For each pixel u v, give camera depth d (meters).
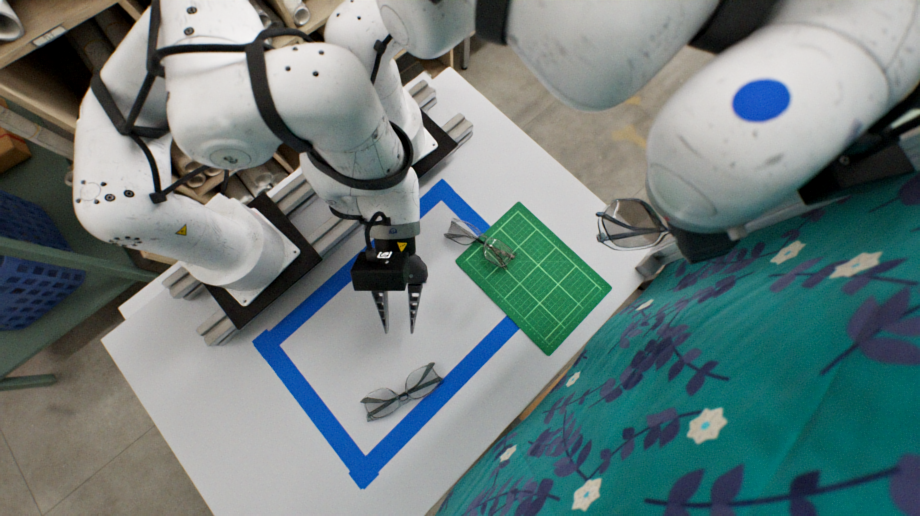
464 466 0.577
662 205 0.235
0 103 1.495
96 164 0.359
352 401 0.604
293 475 0.575
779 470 0.192
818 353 0.225
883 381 0.182
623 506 0.262
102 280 1.326
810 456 0.185
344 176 0.378
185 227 0.423
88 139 0.366
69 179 1.157
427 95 0.717
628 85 0.183
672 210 0.227
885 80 0.153
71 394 1.427
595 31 0.167
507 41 0.211
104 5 0.710
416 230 0.518
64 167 1.451
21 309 1.212
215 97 0.263
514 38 0.198
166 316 0.644
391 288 0.445
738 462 0.215
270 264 0.580
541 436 0.482
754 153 0.155
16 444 1.380
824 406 0.198
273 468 0.578
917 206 0.267
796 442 0.196
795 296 0.285
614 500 0.275
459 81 0.774
